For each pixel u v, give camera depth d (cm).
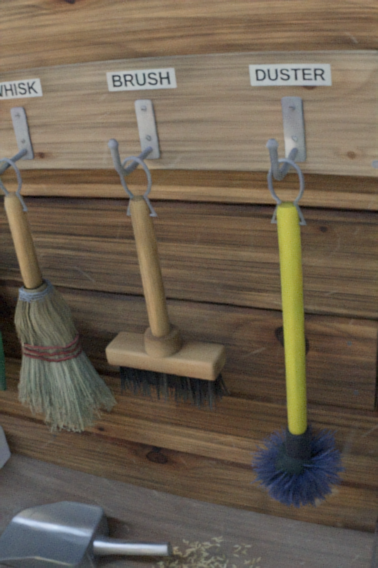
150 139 73.1
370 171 65.0
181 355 79.4
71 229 87.4
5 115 80.0
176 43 68.9
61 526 100.5
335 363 80.7
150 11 68.1
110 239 85.6
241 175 73.6
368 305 75.0
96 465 110.9
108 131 75.2
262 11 63.4
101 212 84.1
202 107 69.1
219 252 79.8
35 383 90.9
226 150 70.5
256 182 73.3
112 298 90.4
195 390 81.6
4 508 106.3
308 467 80.0
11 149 82.3
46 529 100.7
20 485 111.2
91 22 71.5
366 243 71.4
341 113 63.3
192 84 68.3
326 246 73.6
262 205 75.5
